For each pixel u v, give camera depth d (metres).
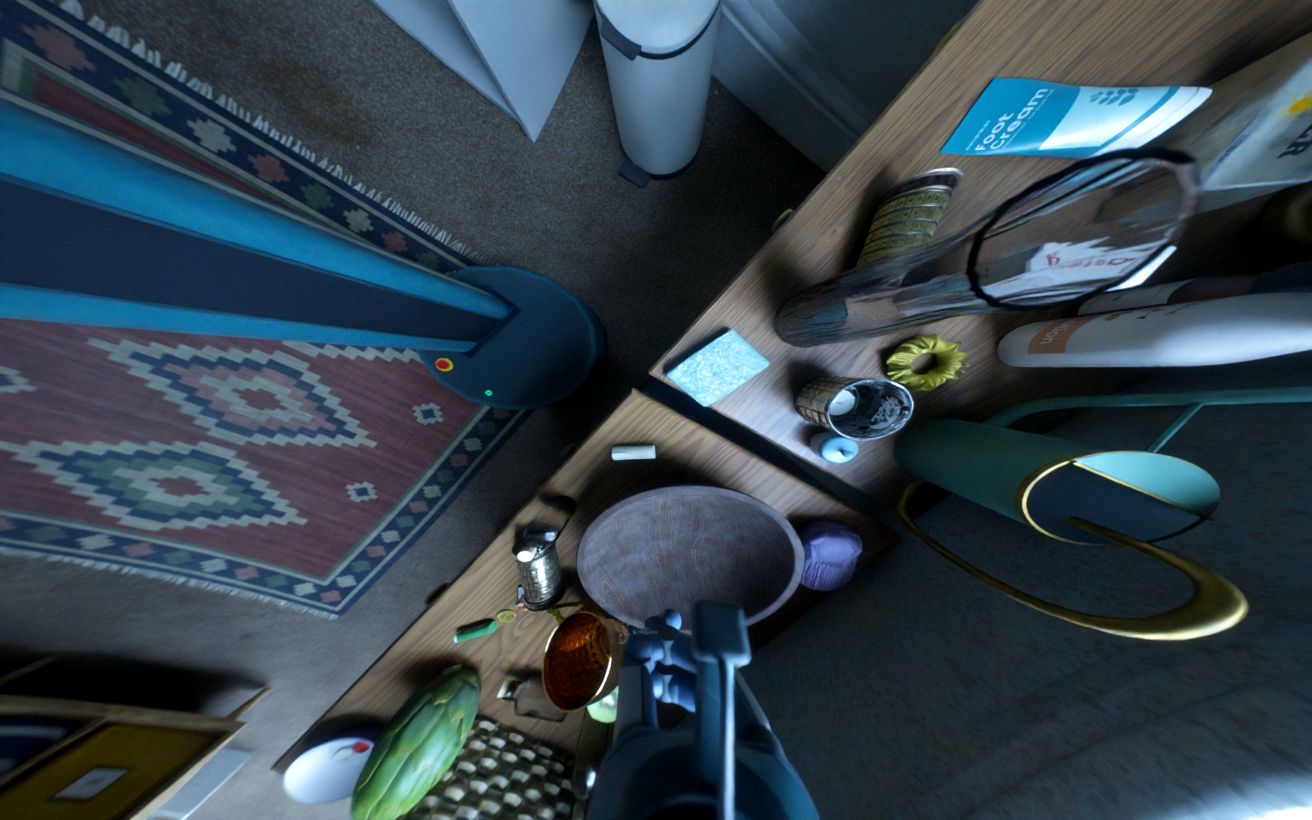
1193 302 0.249
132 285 0.324
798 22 0.715
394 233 0.969
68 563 1.279
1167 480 0.239
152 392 1.109
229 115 0.912
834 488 0.570
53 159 0.262
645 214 0.952
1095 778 0.228
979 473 0.275
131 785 1.235
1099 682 0.256
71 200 0.275
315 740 0.470
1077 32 0.276
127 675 1.411
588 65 0.870
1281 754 0.206
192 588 1.321
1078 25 0.276
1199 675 0.236
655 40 0.584
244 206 0.333
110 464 1.176
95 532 1.243
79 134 0.276
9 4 0.887
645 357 1.072
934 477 0.321
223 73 0.898
